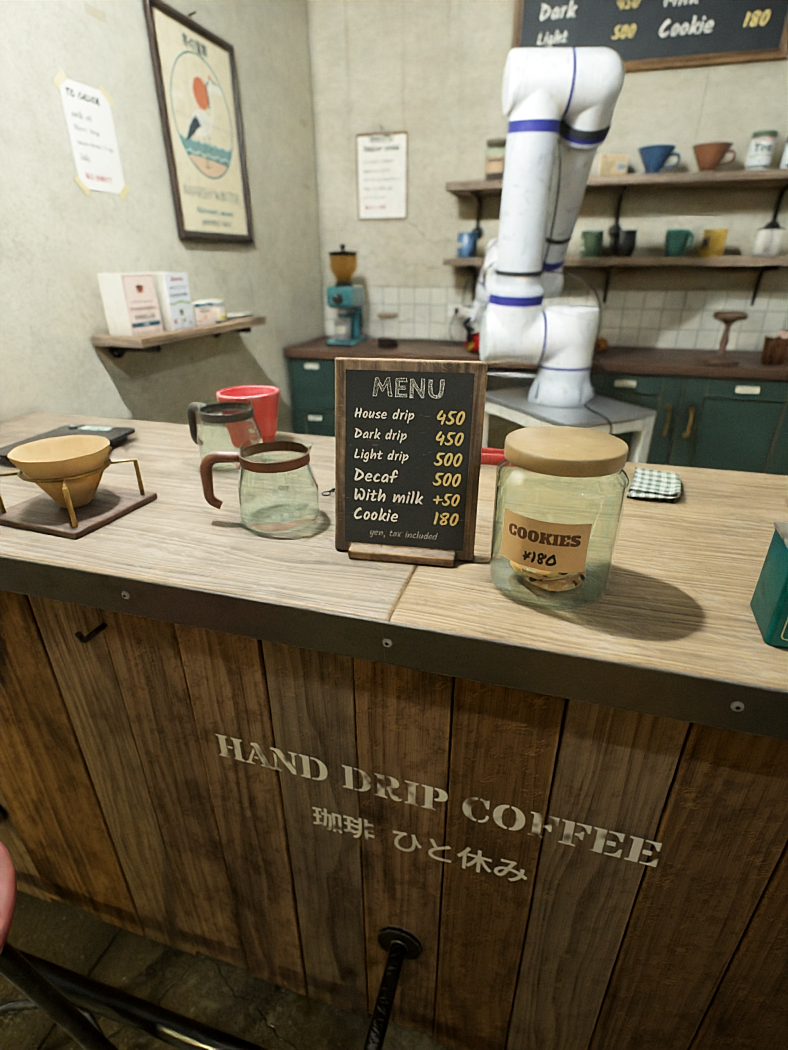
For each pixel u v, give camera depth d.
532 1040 0.847
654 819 0.593
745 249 2.091
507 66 1.356
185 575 0.589
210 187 1.713
